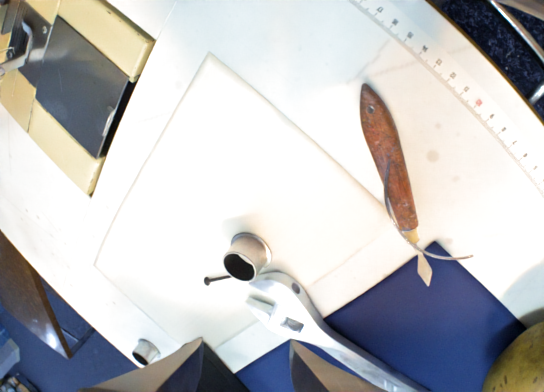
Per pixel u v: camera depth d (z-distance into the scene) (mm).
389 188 220
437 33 180
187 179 298
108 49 264
